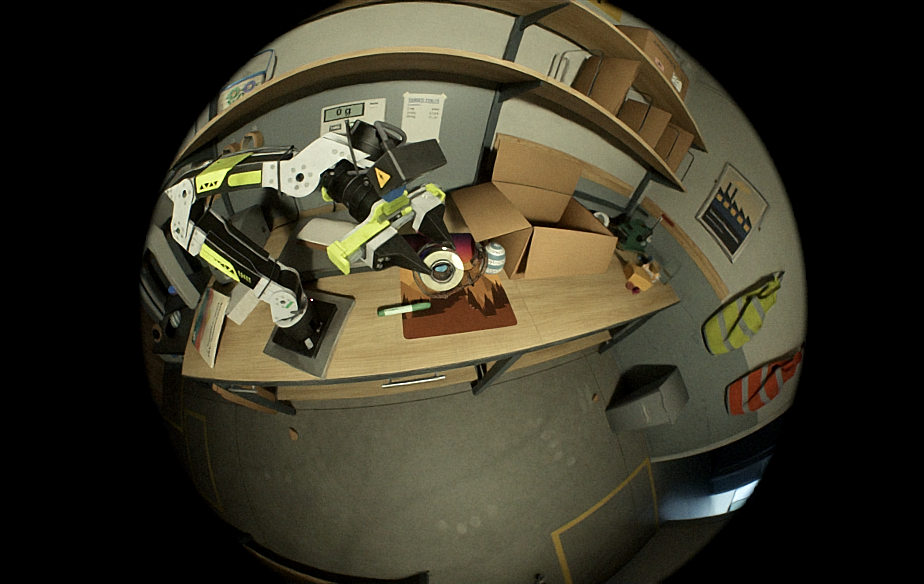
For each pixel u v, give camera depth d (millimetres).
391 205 198
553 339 517
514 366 1183
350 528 538
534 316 550
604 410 1302
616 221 1285
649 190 1012
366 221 201
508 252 591
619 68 202
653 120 367
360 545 471
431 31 201
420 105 474
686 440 739
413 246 622
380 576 320
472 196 568
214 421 460
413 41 230
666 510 606
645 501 758
